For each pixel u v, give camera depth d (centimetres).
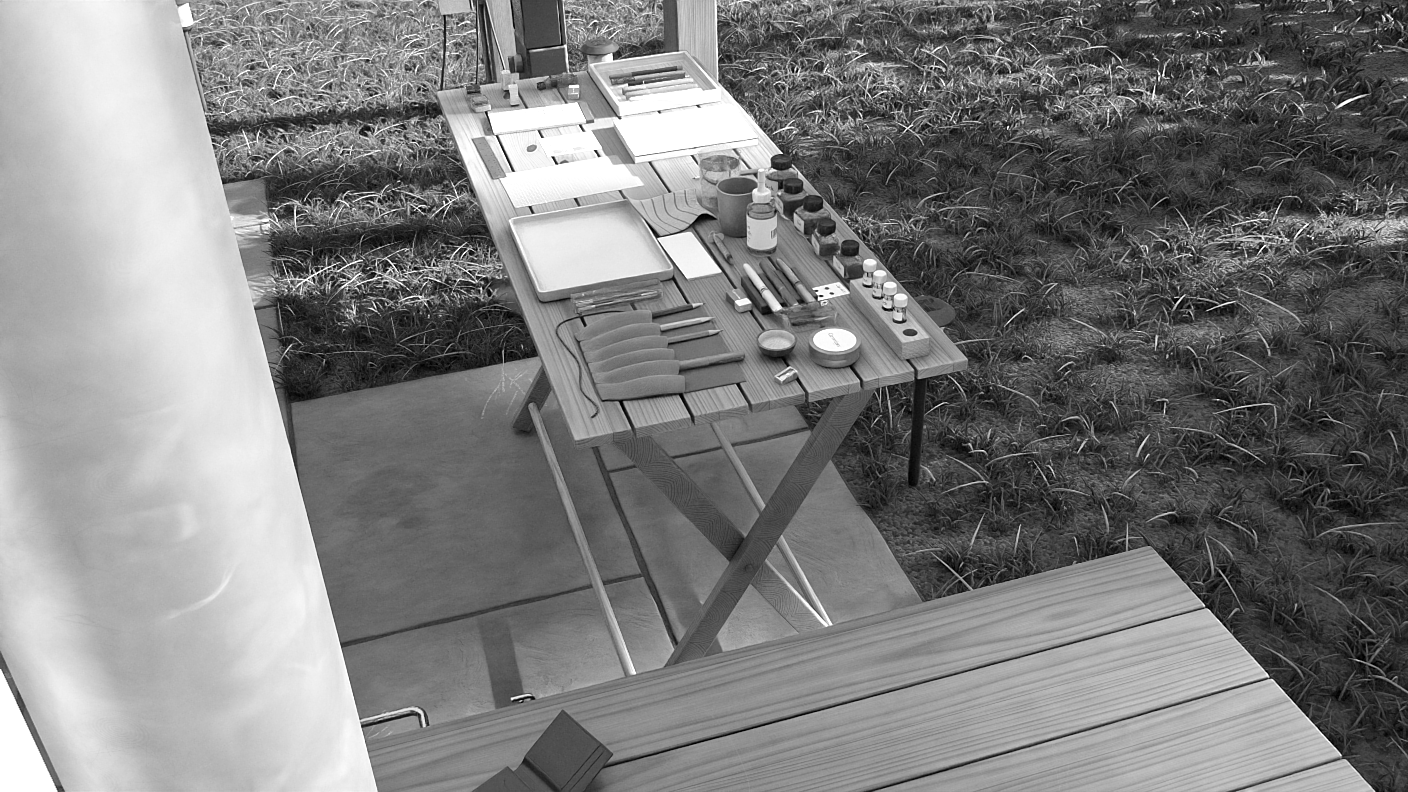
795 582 233.6
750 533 186.9
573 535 246.1
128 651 24.5
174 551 23.9
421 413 280.5
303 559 27.4
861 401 178.4
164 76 21.1
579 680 215.8
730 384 160.6
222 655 25.6
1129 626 141.6
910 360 164.0
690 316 174.0
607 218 197.8
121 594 23.7
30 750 38.9
